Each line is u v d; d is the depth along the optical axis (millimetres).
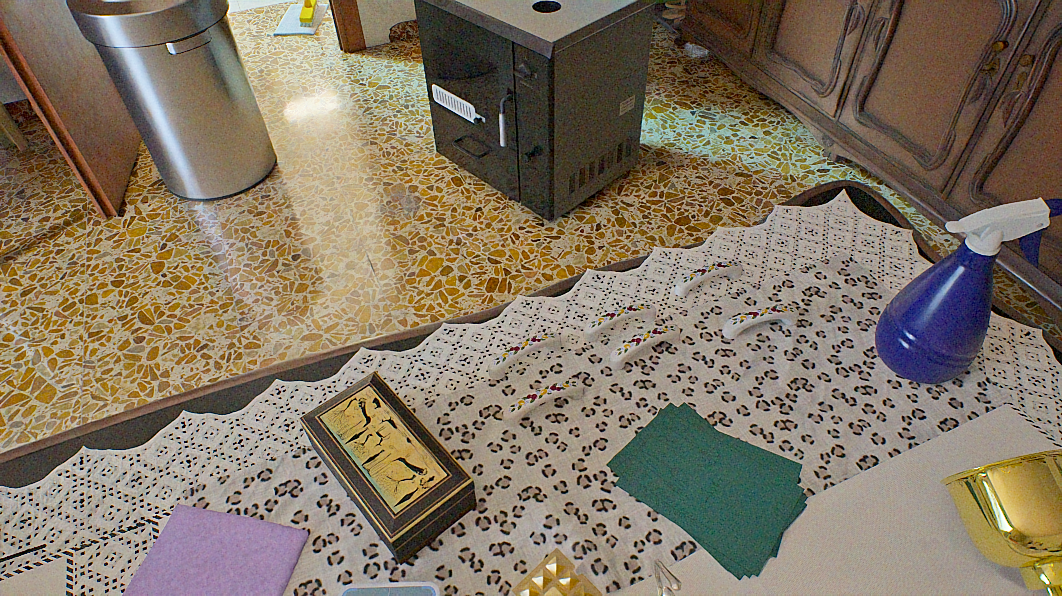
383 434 643
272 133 2570
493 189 2301
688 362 766
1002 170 1787
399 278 2013
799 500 644
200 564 613
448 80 2192
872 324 799
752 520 631
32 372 1797
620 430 706
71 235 2182
